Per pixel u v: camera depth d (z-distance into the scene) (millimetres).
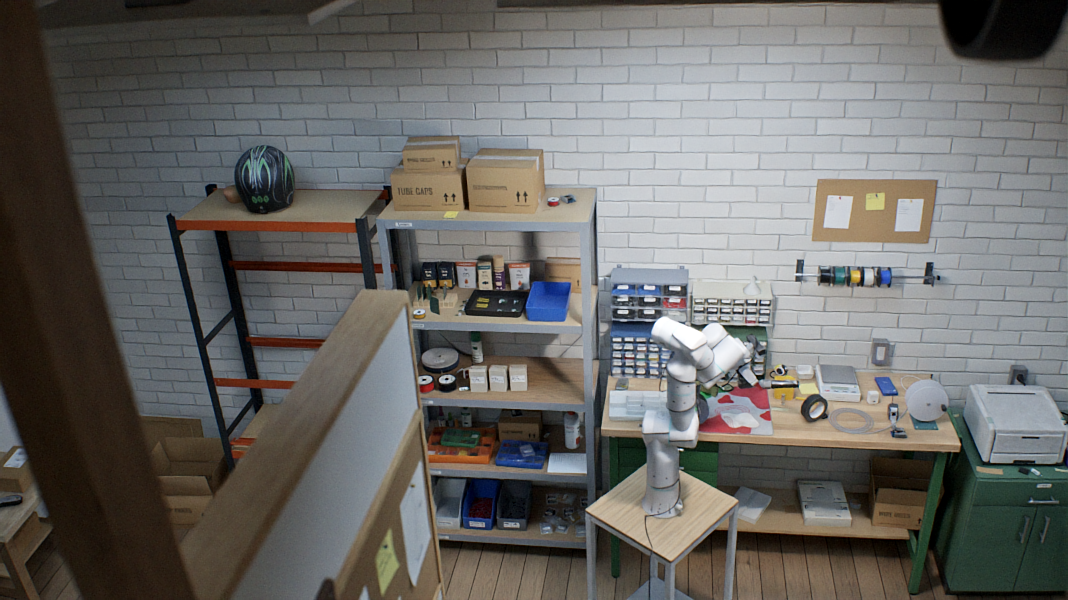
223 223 3867
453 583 4350
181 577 1374
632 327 4218
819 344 4201
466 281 4205
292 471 1764
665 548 3343
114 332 1198
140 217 4397
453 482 4676
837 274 3920
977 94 3598
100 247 4509
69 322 1102
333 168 4137
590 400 4014
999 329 4043
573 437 4363
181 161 4228
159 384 4852
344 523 2046
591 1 2482
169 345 4724
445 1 3728
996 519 3827
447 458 4329
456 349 4464
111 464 1194
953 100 3623
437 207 3803
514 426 4419
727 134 3816
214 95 4055
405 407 2488
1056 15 1216
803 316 4148
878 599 4132
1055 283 3906
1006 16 1232
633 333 4166
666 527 3443
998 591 4079
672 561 3294
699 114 3794
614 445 3984
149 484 1287
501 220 3687
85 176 4336
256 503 1681
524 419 4432
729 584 3742
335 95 3978
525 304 4032
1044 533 3776
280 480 1740
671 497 3474
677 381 3200
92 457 1152
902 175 3792
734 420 3904
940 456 3780
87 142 4251
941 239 3893
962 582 4005
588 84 3801
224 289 4518
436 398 4127
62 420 1106
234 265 4392
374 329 2267
